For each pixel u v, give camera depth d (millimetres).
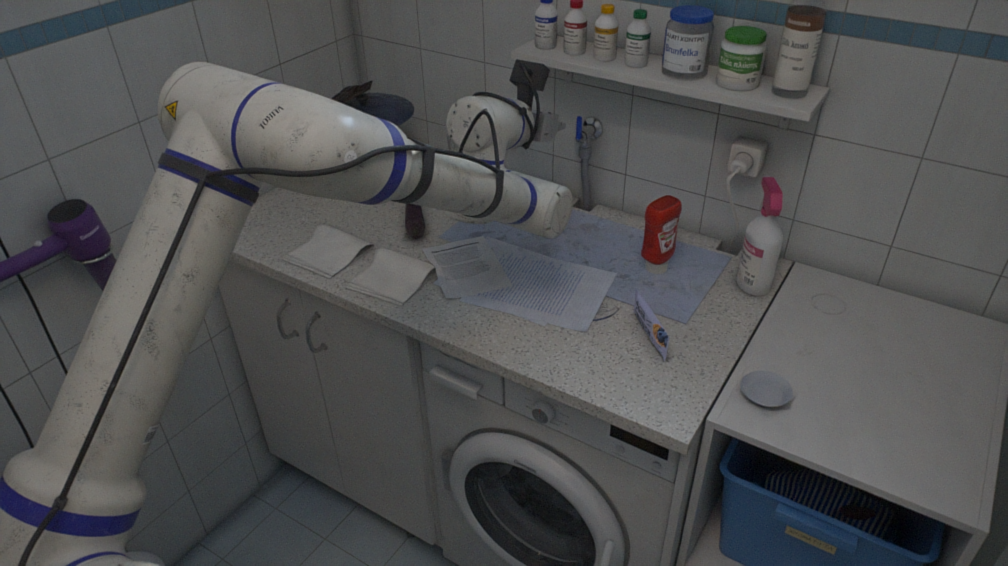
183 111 893
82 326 1609
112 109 1515
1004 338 1452
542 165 1911
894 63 1356
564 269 1644
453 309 1538
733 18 1468
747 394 1321
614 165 1794
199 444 2014
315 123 825
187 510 2054
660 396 1332
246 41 1739
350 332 1673
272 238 1761
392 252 1664
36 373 1553
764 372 1356
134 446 894
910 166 1433
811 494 1553
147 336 871
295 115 825
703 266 1651
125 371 866
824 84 1440
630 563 1604
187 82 900
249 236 1769
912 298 1556
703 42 1427
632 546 1568
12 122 1362
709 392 1340
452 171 1064
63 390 875
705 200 1710
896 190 1470
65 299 1557
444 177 1046
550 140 1531
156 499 1945
